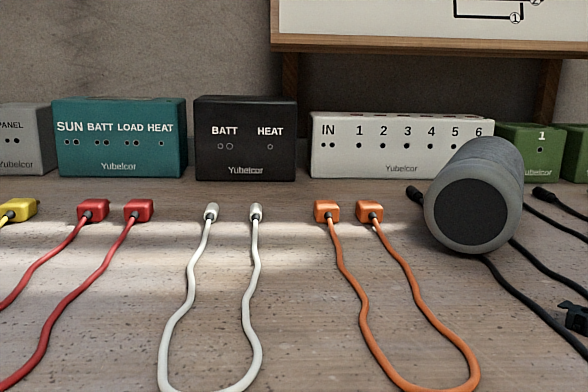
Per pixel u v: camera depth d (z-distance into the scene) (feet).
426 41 1.728
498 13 1.802
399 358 0.813
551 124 2.226
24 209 1.422
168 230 1.389
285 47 1.729
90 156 1.938
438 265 1.192
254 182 1.955
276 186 1.901
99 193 1.746
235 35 2.216
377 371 0.777
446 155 2.038
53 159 2.066
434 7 1.788
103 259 1.180
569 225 1.518
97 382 0.735
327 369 0.779
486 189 1.137
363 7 1.771
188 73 2.250
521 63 2.327
